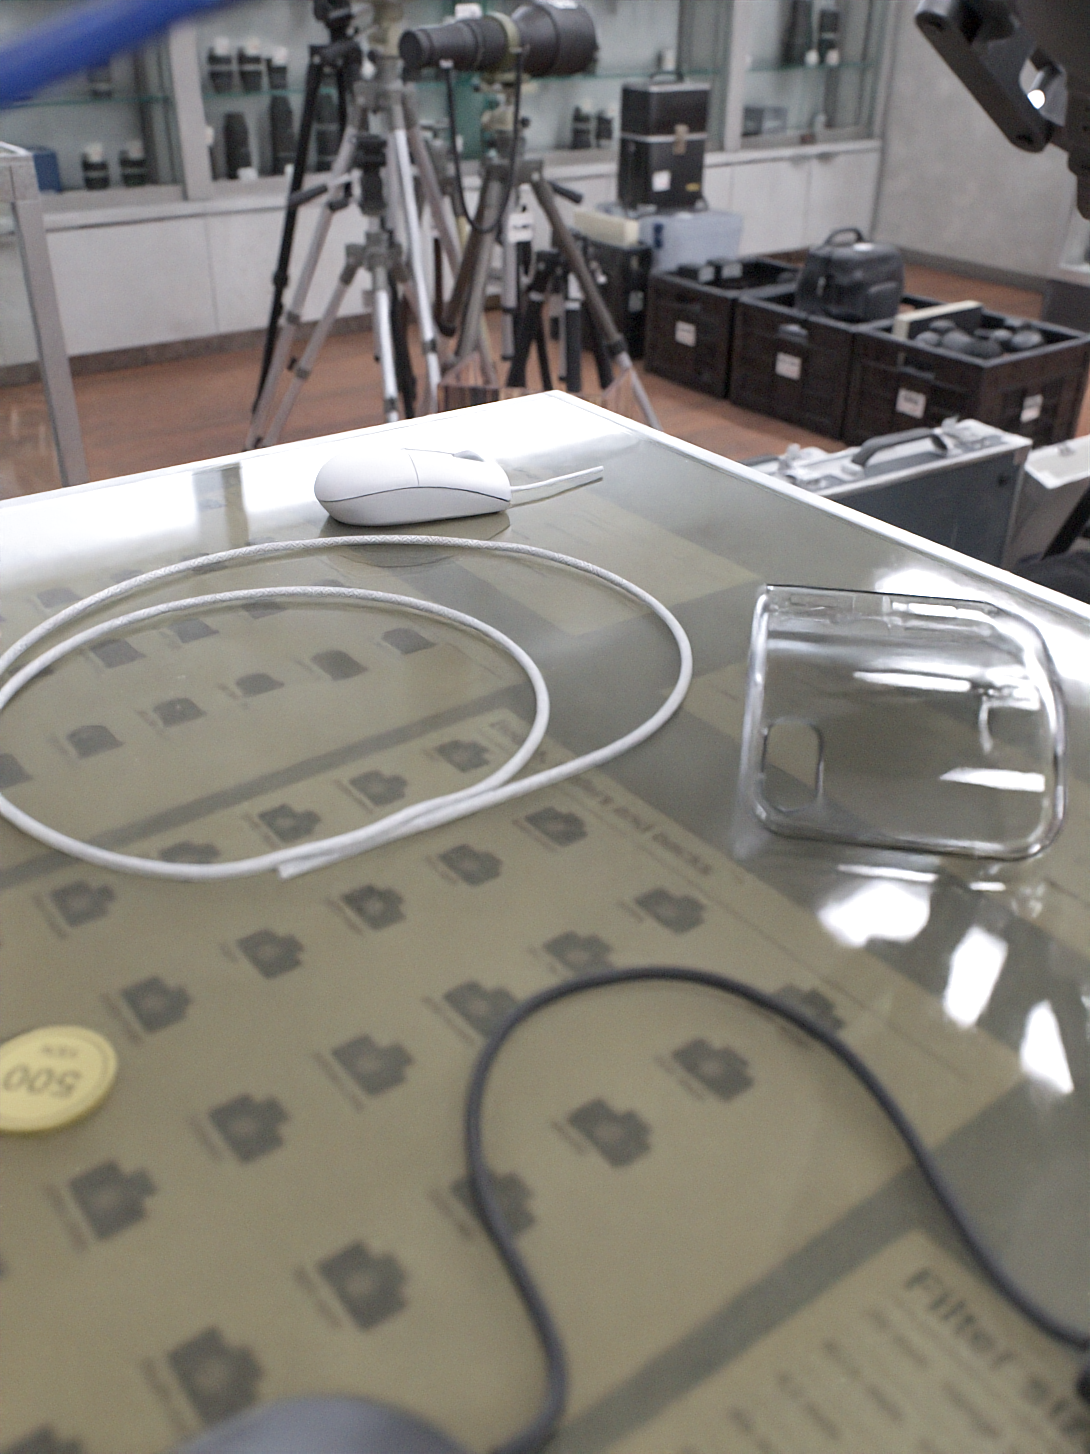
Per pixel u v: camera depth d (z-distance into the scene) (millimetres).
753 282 4020
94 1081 251
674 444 586
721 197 5011
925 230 5358
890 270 3511
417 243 2817
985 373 3023
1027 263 5030
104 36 133
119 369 3965
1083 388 3286
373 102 2806
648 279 3863
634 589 443
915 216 5377
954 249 5273
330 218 2957
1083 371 3256
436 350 2854
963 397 3116
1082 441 1970
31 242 1407
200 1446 166
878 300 3493
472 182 4357
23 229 1397
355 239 4198
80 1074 252
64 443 1518
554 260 2804
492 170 2541
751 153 5005
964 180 5145
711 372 3799
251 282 4055
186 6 130
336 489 489
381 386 3846
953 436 1862
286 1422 170
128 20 132
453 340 4308
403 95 2771
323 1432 169
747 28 4767
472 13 2440
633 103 3943
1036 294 5003
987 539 1895
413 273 2829
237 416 3583
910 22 5134
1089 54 273
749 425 3571
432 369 2860
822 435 3490
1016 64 347
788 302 3700
